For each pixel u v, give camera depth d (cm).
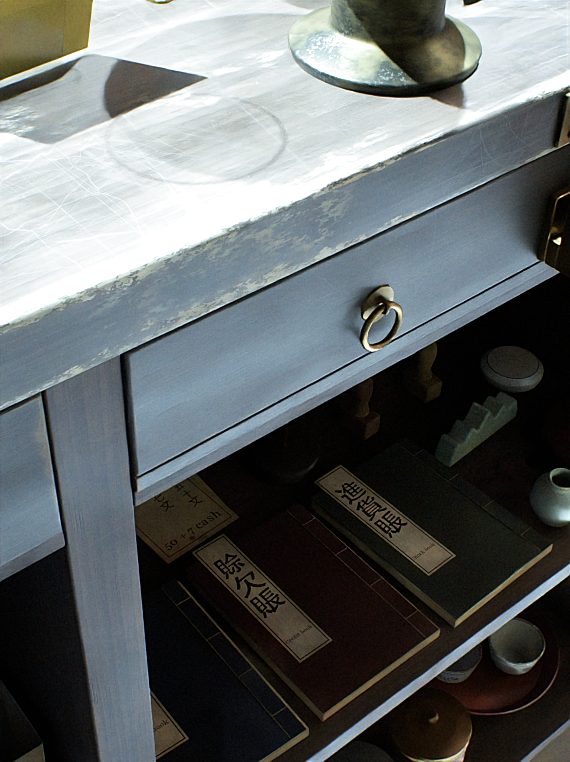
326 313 59.5
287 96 59.6
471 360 126.7
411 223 60.2
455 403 121.4
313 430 117.6
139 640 64.8
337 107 58.9
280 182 53.3
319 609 98.7
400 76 59.8
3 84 59.7
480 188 62.7
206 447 58.9
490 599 101.9
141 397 53.5
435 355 118.7
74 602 59.1
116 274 47.8
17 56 59.0
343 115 58.3
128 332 50.0
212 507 109.0
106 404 52.5
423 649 97.8
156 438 55.8
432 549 104.1
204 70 61.6
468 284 67.2
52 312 46.5
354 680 93.5
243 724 90.1
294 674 93.7
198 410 56.8
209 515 108.2
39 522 53.5
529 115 61.3
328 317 59.8
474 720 134.0
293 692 94.2
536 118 61.9
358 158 55.2
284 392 60.8
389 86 59.6
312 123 57.6
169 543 105.5
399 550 103.9
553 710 135.3
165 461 57.4
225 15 66.8
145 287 49.2
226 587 100.2
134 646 64.8
